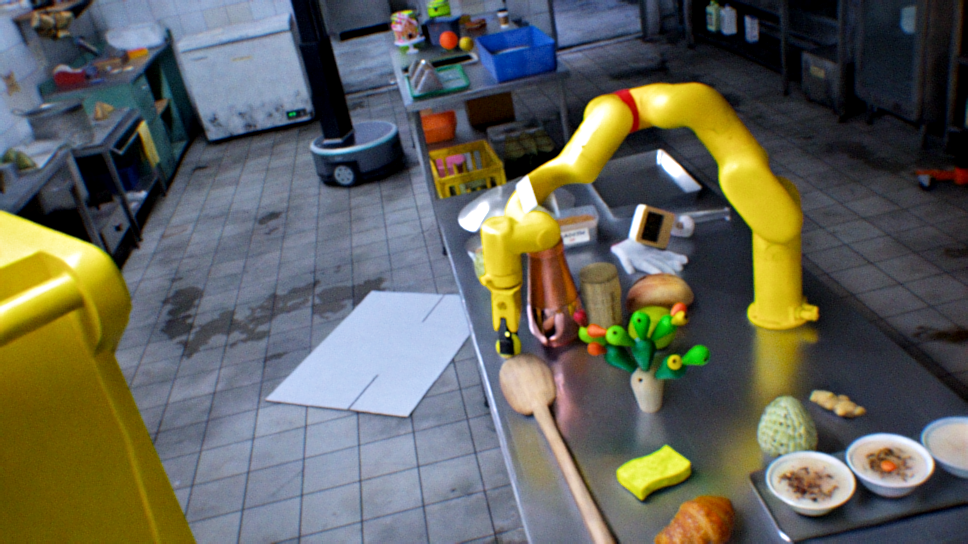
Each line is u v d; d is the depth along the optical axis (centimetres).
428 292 400.6
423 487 277.0
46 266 158.6
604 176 271.4
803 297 178.9
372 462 293.2
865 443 136.0
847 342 169.5
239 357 375.8
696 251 215.2
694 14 737.8
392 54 504.7
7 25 544.6
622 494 142.1
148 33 677.4
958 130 426.3
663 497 139.9
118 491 179.0
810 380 160.7
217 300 433.1
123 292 155.5
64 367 165.0
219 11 722.8
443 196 423.6
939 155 439.9
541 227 165.3
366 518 268.4
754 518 132.4
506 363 180.1
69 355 165.3
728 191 160.9
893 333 308.2
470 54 461.8
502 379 176.2
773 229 161.5
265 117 703.8
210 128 700.2
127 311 158.1
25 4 581.0
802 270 197.7
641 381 157.5
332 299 411.5
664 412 159.6
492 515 259.9
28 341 158.9
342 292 416.5
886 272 346.4
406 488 278.0
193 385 360.9
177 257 495.5
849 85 506.7
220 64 680.2
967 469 127.0
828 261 362.4
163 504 185.5
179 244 514.0
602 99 165.6
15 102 530.2
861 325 173.9
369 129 572.3
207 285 452.1
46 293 148.6
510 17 723.4
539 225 165.2
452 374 334.1
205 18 723.4
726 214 227.3
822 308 182.0
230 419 332.6
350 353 361.0
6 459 160.0
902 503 129.9
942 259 348.0
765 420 140.5
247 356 375.4
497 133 470.4
